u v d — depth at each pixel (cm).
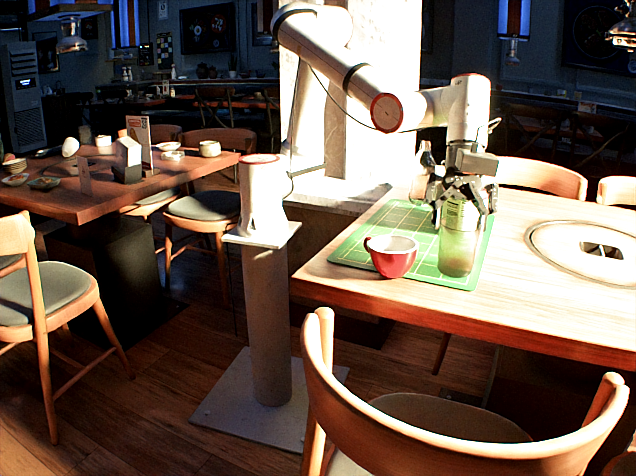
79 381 152.8
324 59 86.8
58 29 608.0
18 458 114.4
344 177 160.8
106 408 141.1
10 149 586.3
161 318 195.6
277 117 411.0
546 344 63.5
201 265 248.1
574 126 262.9
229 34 597.4
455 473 39.9
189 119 533.7
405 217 109.6
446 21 473.2
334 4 140.0
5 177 158.5
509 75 466.3
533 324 65.4
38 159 188.4
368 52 138.5
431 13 470.9
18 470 110.1
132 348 174.7
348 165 157.1
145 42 680.5
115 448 124.7
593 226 106.0
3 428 124.9
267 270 124.0
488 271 82.8
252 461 124.3
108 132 737.5
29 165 177.0
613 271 81.8
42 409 136.5
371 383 158.1
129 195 132.1
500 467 38.1
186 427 136.0
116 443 126.7
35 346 170.6
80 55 659.6
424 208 116.1
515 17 285.6
